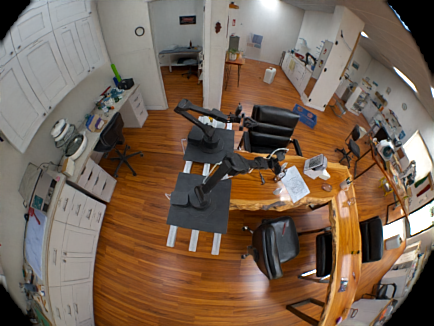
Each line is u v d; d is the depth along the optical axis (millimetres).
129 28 1138
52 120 883
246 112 2592
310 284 1010
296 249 966
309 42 2684
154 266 1223
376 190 1656
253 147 1497
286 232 1062
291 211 1598
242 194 950
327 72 1992
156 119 2432
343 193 929
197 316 897
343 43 1189
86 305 555
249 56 4614
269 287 1087
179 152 2047
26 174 504
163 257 1294
